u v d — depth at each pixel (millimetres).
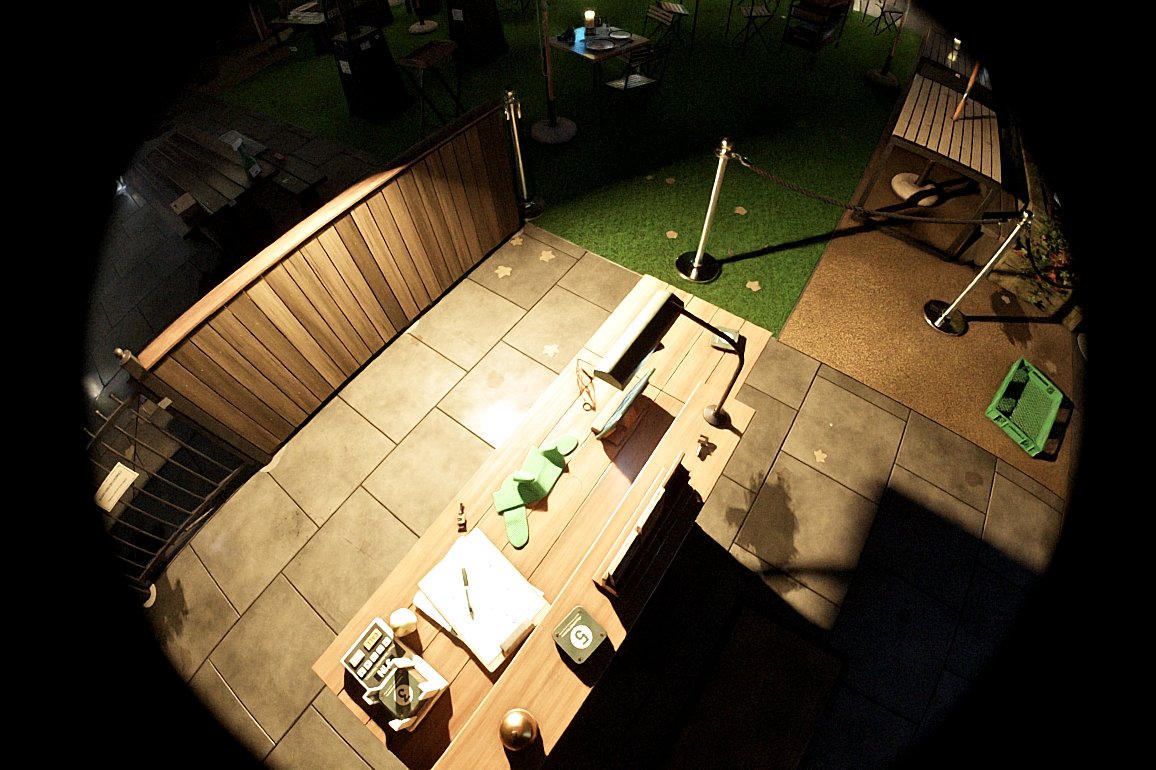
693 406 1290
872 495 2229
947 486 2229
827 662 1815
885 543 2092
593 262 3204
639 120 4301
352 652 1081
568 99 4587
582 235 3380
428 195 2491
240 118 4900
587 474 1368
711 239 3312
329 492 2324
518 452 1414
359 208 2157
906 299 2952
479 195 2851
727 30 5487
